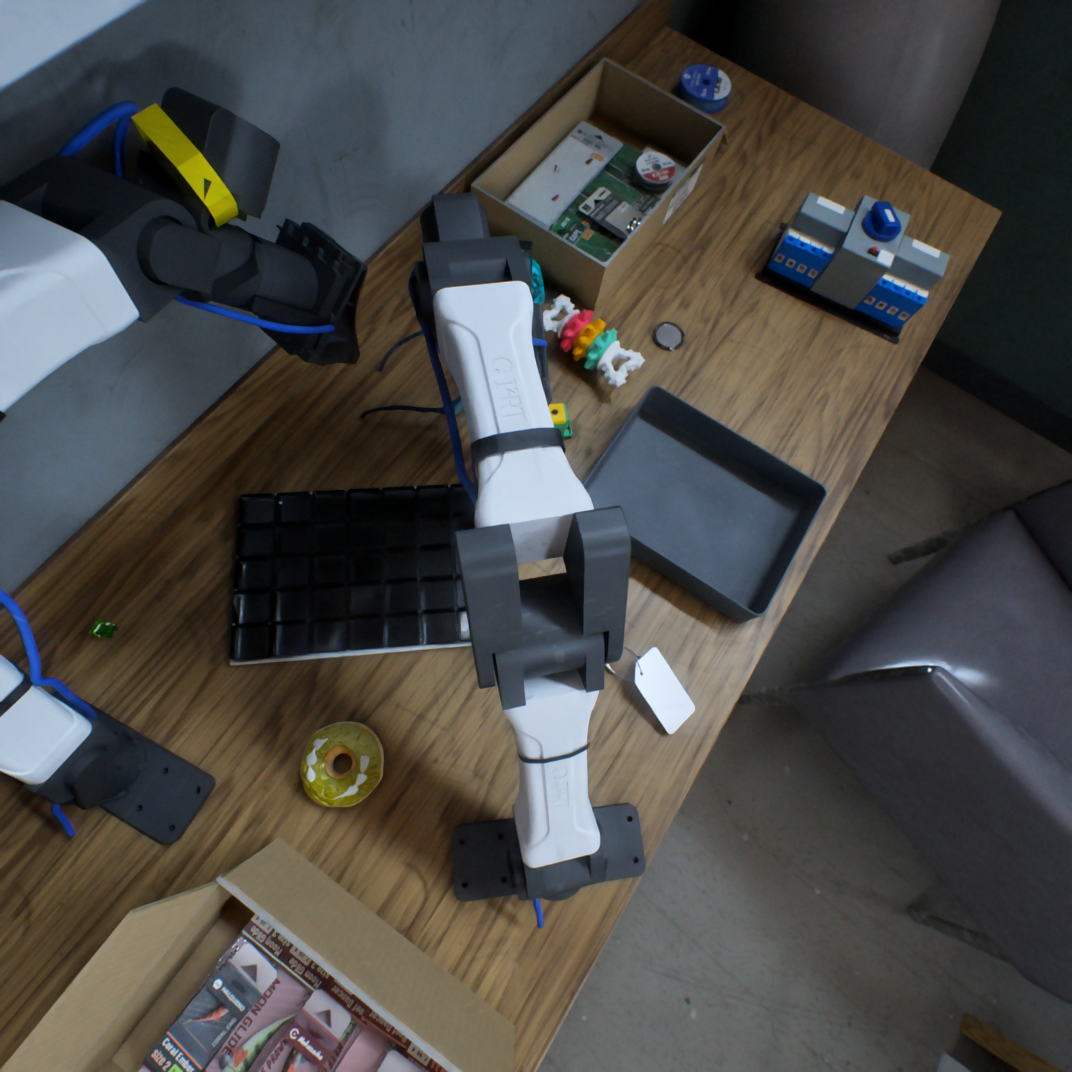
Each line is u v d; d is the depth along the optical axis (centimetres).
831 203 81.8
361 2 51.2
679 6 109.0
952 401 189.3
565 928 58.9
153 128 35.2
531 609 33.9
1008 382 180.4
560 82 86.0
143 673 62.8
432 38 60.5
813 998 132.7
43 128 37.3
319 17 48.7
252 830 59.1
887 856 143.8
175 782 58.9
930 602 118.4
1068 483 116.4
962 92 112.3
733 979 132.5
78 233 30.4
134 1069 52.1
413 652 66.1
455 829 59.9
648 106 89.4
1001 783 83.9
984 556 122.2
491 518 30.0
